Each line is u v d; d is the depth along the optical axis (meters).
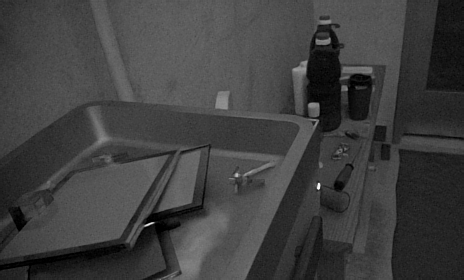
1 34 0.371
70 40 0.467
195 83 0.773
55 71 0.450
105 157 0.450
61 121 0.451
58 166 0.437
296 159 0.356
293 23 1.412
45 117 0.443
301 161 0.364
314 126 0.418
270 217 0.289
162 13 0.647
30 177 0.402
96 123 0.490
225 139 0.454
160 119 0.469
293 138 0.425
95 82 0.518
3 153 0.391
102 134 0.495
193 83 0.766
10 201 0.377
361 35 1.706
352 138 1.138
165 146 0.476
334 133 1.172
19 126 0.408
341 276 0.981
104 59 0.529
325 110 1.130
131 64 0.585
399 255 1.306
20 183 0.390
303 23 1.551
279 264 0.328
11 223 0.366
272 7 1.174
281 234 0.319
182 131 0.467
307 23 1.615
